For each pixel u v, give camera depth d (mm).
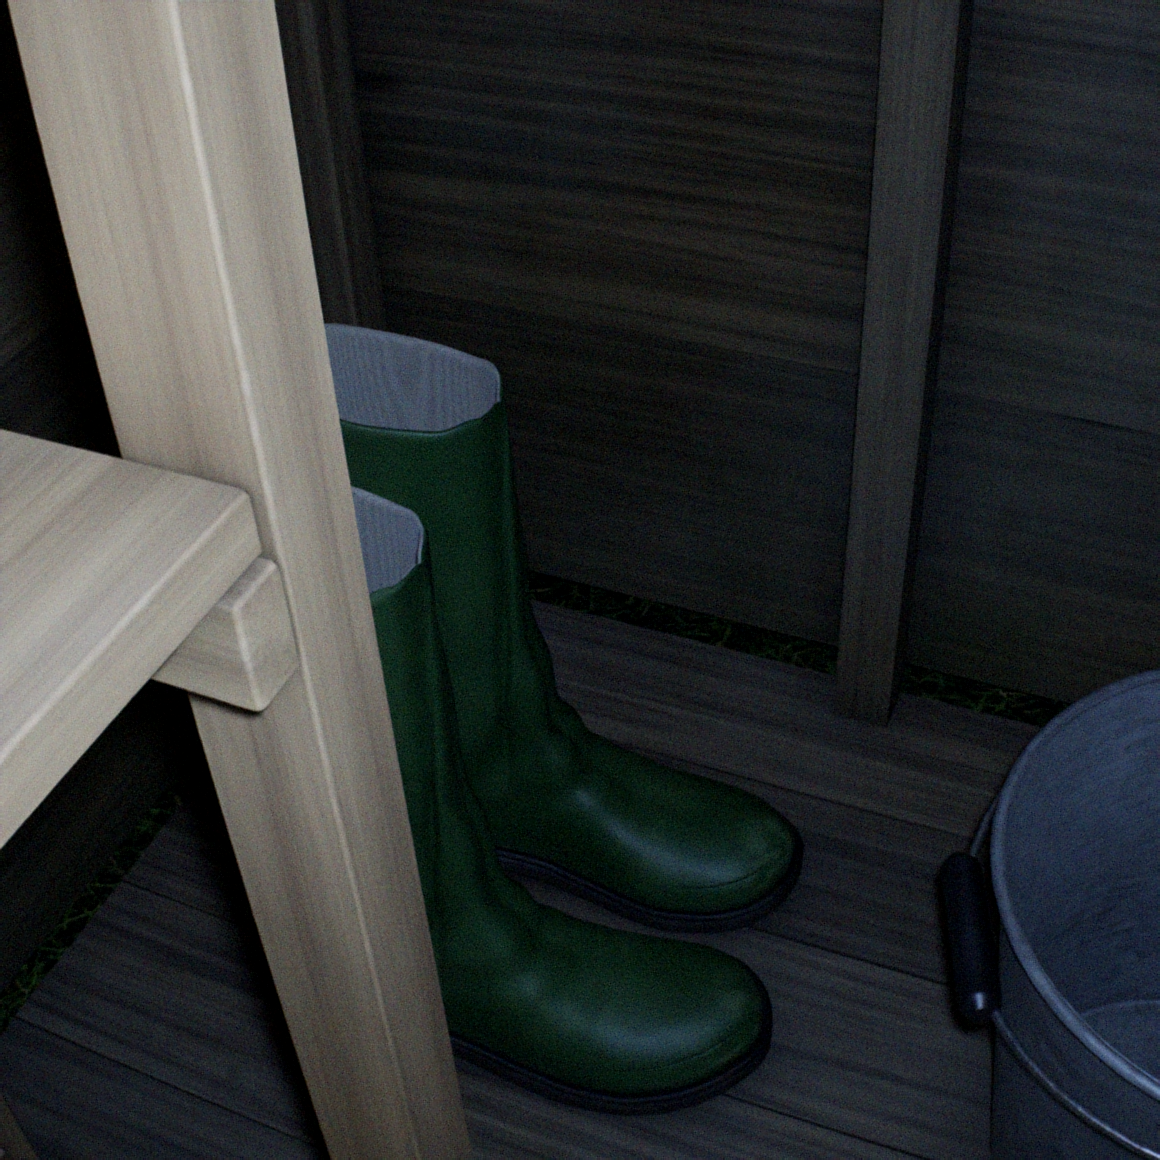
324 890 452
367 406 882
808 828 1042
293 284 345
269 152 324
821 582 1111
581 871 991
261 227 328
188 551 339
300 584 378
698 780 1013
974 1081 885
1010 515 1011
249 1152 866
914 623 1099
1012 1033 664
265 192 327
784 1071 898
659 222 986
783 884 972
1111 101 822
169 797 1087
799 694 1141
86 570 334
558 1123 877
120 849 1050
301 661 390
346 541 395
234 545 354
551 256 1032
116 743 993
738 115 915
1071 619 1043
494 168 1011
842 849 1026
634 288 1021
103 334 346
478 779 963
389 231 1073
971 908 710
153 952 979
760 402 1039
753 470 1073
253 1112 887
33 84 309
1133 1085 605
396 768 454
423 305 1105
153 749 1033
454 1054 899
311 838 438
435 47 969
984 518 1020
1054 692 1084
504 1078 894
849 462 1038
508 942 854
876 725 1113
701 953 908
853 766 1083
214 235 315
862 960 958
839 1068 897
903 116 831
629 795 981
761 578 1131
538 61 947
